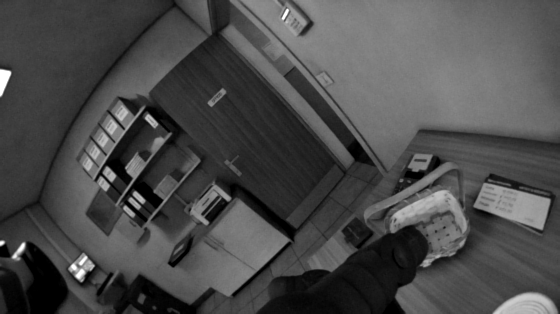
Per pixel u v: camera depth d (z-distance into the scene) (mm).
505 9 176
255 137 1947
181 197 2101
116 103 1510
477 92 398
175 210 2103
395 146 1017
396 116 819
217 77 1773
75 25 811
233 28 1784
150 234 2057
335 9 583
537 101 231
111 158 1652
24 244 114
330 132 2224
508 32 207
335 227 1801
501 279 214
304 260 1757
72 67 1094
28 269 96
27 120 848
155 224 2059
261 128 1955
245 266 1951
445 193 393
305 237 2004
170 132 1696
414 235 62
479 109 427
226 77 1798
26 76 621
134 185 1804
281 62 2150
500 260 241
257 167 1984
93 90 1626
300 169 2123
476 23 265
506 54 247
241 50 1846
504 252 243
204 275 1853
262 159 1991
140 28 1587
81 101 1537
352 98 997
